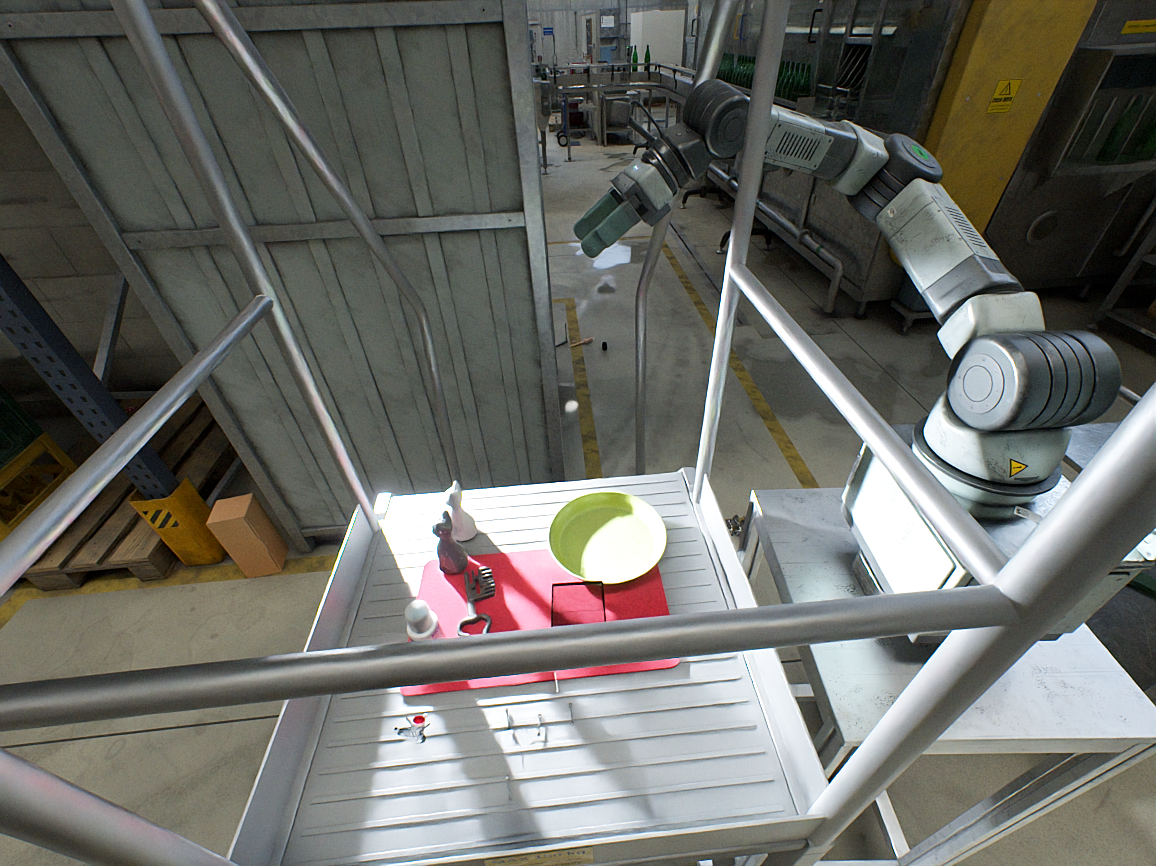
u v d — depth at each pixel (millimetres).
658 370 3158
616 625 270
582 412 2842
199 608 1944
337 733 664
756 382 3016
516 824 581
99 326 2668
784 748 632
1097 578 243
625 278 4321
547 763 628
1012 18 2404
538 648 261
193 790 1475
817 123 672
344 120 1201
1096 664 709
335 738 659
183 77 1127
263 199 1298
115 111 1161
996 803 888
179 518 1922
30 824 325
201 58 1115
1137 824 1345
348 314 1503
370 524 910
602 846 510
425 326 1401
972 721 657
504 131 1249
